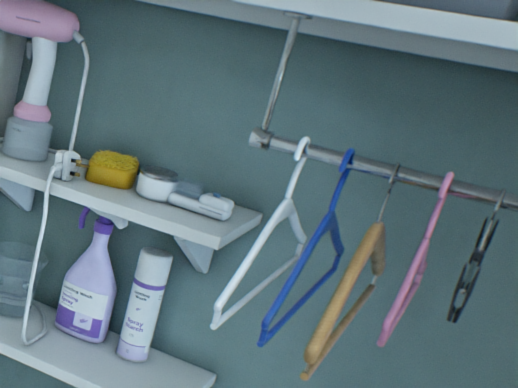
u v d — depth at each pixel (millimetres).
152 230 1551
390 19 1023
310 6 1065
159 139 1513
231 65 1425
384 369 1389
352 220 1372
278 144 1118
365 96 1330
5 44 1555
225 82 1435
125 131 1543
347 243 1382
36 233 1679
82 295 1543
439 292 1328
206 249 1452
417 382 1368
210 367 1541
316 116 1371
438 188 1035
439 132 1289
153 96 1504
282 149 1119
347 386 1424
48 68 1466
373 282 1293
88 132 1581
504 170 1257
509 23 966
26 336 1540
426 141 1300
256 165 1433
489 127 1257
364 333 1395
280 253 1439
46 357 1475
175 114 1489
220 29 1424
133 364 1509
